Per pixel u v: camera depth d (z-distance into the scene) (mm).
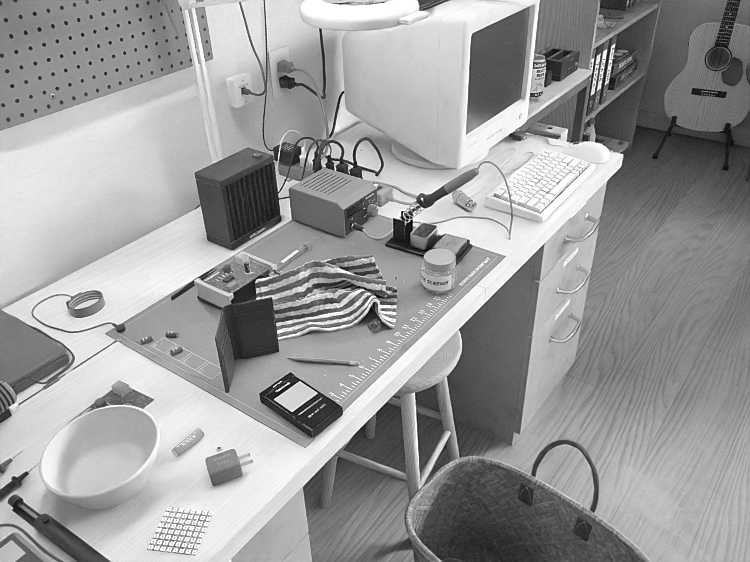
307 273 1245
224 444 986
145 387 1089
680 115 3394
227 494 914
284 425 1011
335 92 1917
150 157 1482
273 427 1008
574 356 2123
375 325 1175
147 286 1323
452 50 1457
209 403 1055
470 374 1898
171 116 1492
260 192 1435
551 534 1499
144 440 957
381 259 1377
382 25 1054
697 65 3296
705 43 3254
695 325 2363
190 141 1556
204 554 842
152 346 1169
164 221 1568
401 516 1755
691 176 3292
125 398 1068
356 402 1049
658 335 2323
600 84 2819
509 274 1367
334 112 1941
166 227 1510
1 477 950
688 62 3309
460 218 1510
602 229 2908
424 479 1655
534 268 1601
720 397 2077
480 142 1641
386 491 1820
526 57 1719
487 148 1683
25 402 1069
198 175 1360
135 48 1346
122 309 1263
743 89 3241
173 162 1536
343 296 1238
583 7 2520
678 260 2697
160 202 1542
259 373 1106
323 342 1166
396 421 2027
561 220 1525
